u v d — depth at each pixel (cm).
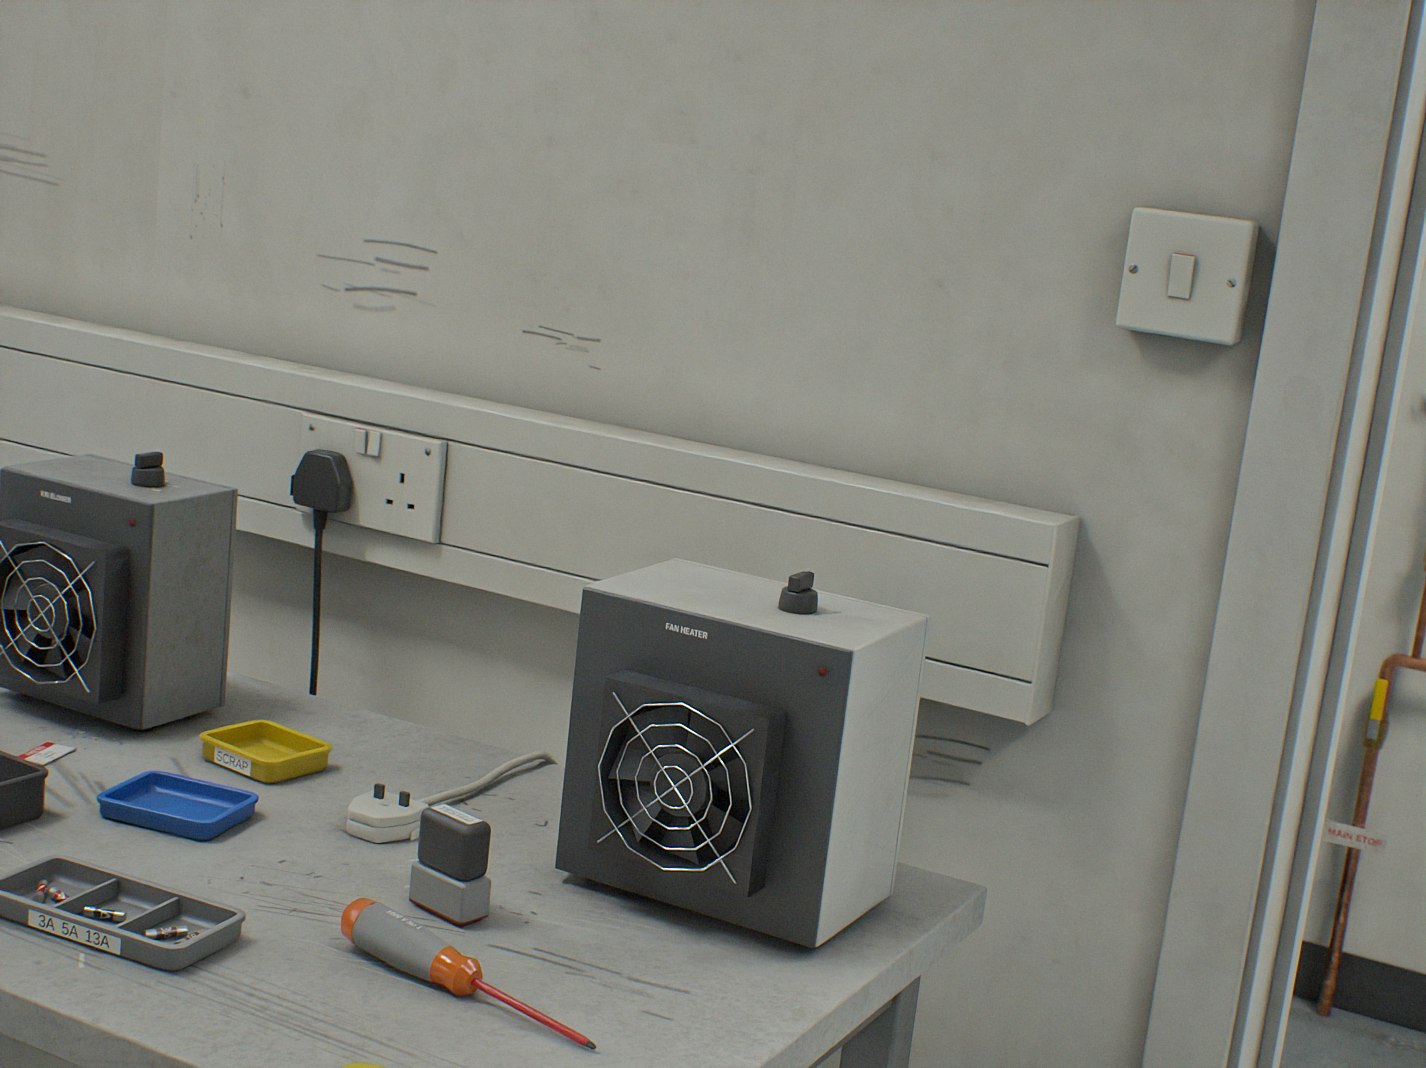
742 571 163.2
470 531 174.8
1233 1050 154.8
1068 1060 161.2
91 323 196.8
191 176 189.9
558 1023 121.4
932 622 156.2
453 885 135.0
